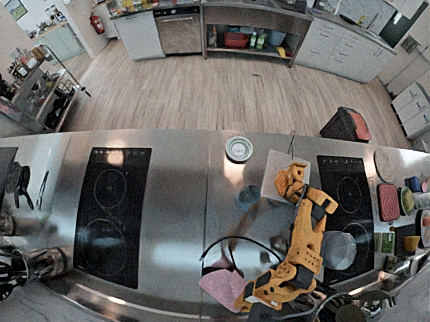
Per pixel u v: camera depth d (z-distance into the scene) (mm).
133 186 494
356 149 533
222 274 358
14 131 1035
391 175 468
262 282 178
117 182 499
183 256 418
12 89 762
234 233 441
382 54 1227
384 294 120
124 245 422
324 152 530
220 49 1812
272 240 427
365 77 1743
